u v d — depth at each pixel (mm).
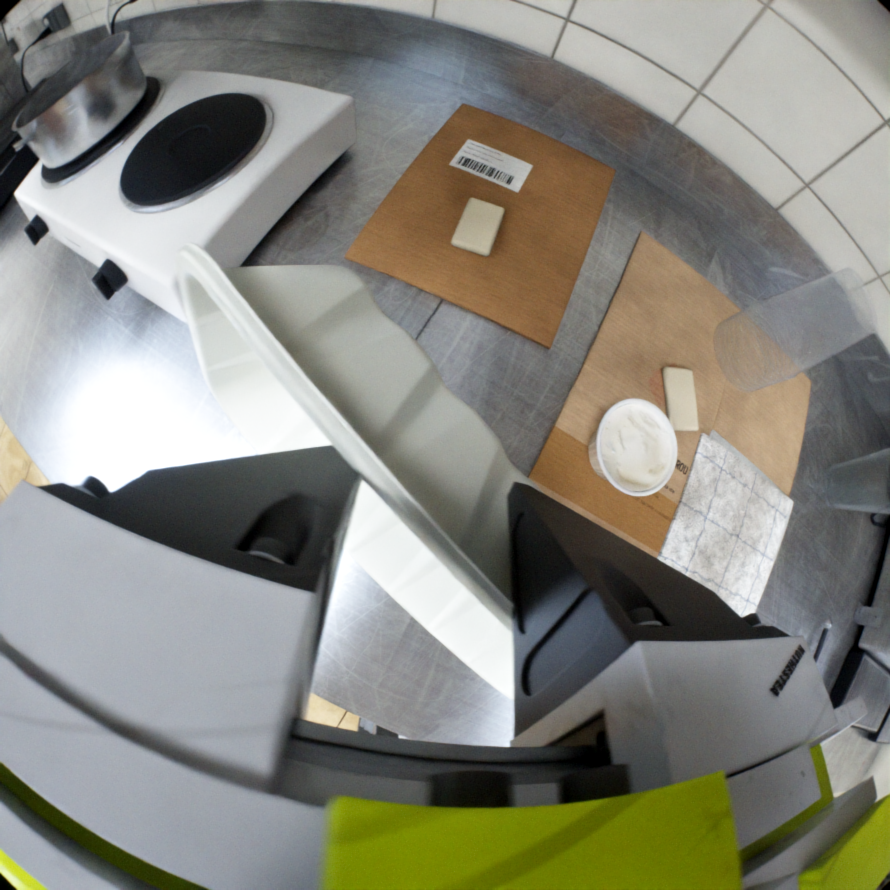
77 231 238
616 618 51
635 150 365
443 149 359
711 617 56
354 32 337
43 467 277
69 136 192
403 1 276
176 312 288
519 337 347
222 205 254
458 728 301
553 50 289
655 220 387
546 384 345
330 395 86
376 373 97
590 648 53
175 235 247
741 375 370
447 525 92
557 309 349
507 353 344
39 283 293
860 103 117
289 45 371
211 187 252
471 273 344
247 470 65
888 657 290
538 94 355
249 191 261
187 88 265
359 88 368
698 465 344
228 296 71
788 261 356
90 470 286
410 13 293
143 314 309
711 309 375
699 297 374
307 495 63
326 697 292
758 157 272
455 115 369
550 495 328
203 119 251
